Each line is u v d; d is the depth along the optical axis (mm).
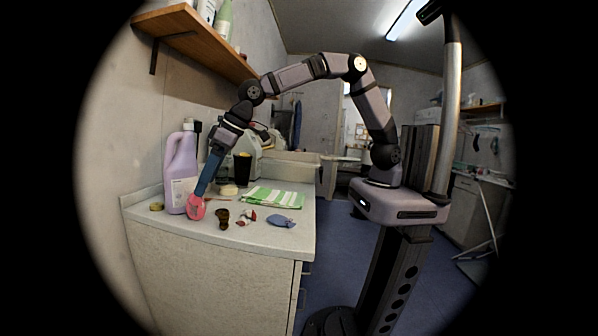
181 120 723
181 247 441
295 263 411
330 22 1863
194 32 470
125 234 469
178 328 524
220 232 439
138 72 457
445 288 1109
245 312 458
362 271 1393
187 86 719
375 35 1973
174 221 449
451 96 398
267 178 1043
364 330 692
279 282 424
